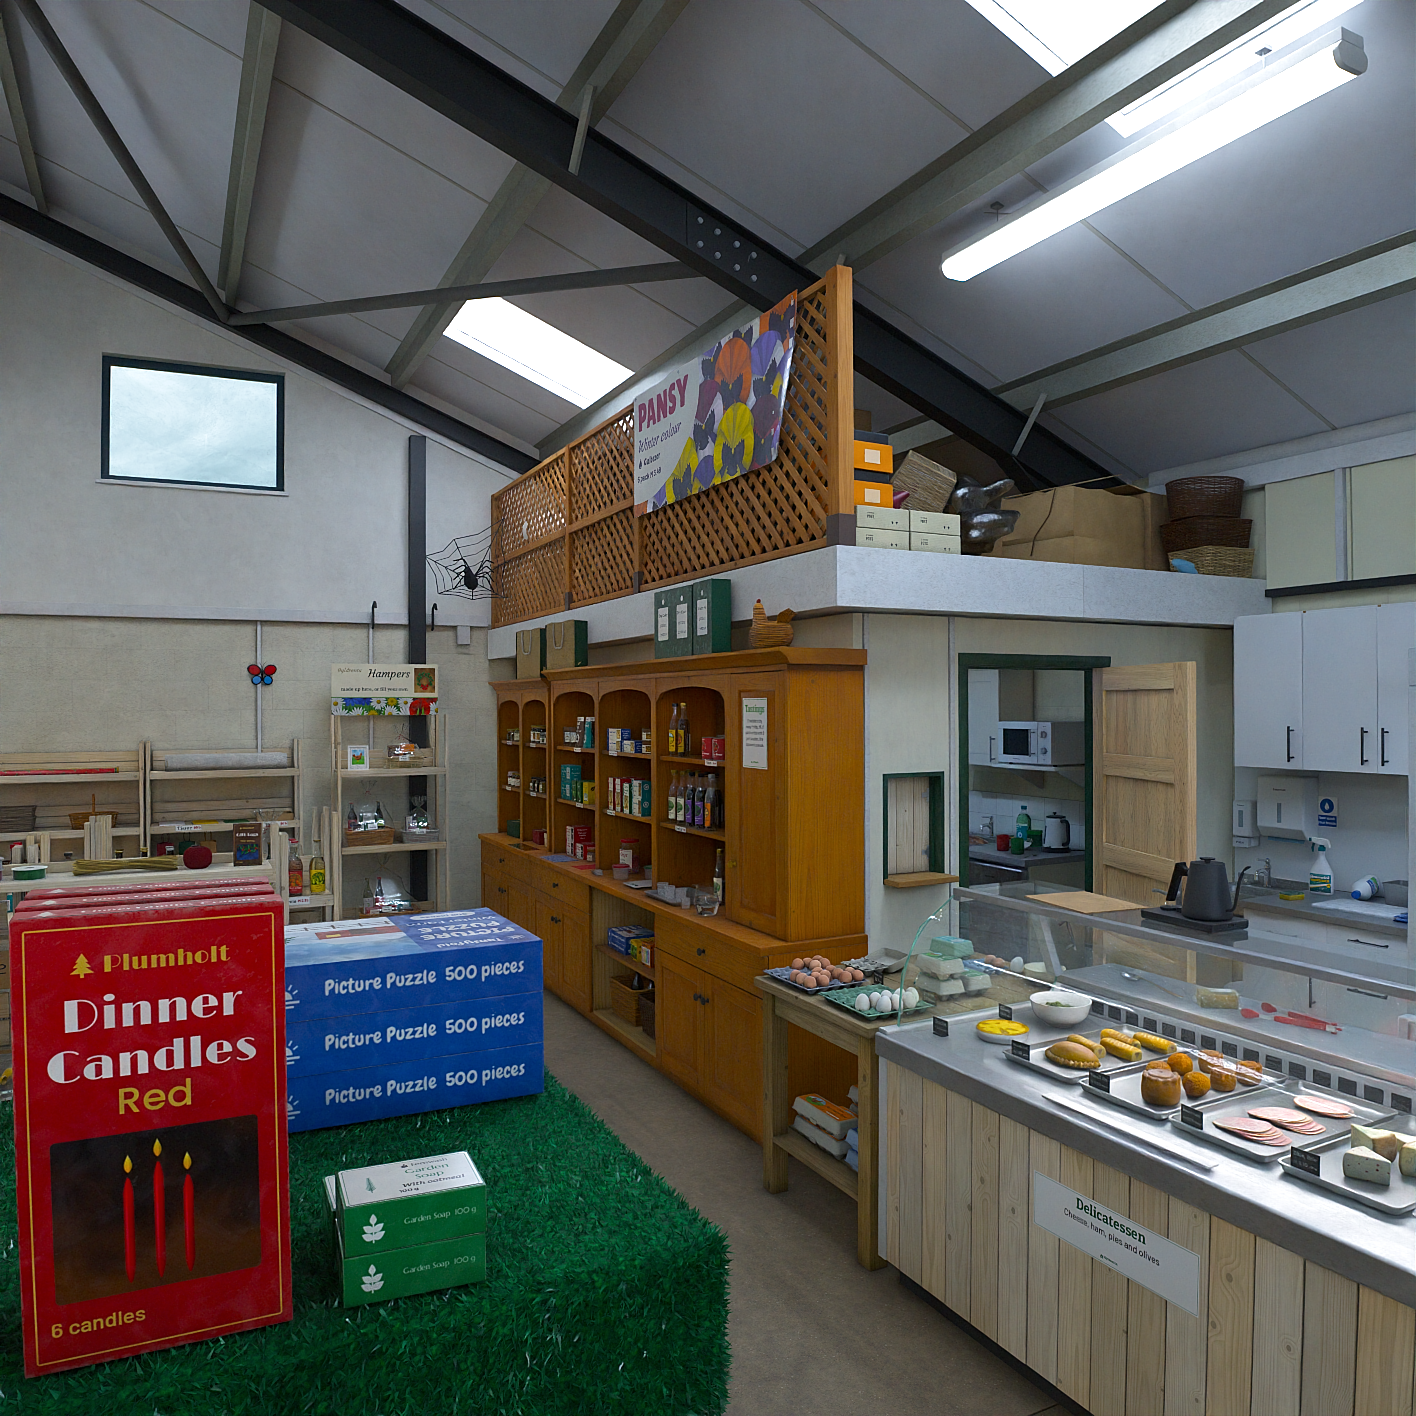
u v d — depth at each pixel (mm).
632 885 5577
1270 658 5072
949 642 4752
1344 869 5068
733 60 4090
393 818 8478
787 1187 3945
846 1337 3005
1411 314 4159
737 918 4674
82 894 662
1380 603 4912
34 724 7354
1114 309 4779
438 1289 676
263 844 8038
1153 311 4699
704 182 4875
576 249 5796
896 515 4410
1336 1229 1981
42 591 7377
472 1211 686
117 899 641
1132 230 4260
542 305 6545
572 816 6994
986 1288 2837
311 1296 675
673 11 3780
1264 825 5315
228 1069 624
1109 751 5042
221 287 7854
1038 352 5302
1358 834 5006
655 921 5150
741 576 4911
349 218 6262
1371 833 4949
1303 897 4878
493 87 4414
